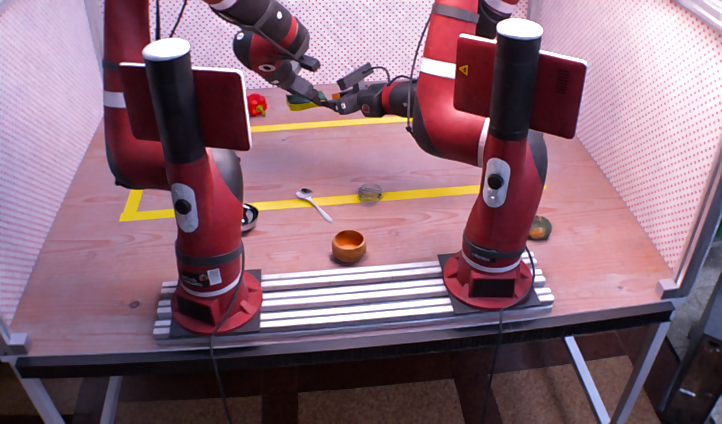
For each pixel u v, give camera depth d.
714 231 1.310
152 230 1.684
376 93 1.553
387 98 1.543
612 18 1.706
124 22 1.191
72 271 1.548
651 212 1.592
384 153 1.981
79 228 1.694
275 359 1.346
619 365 2.308
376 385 2.281
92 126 2.111
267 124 2.148
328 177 1.877
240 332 1.323
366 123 2.139
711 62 1.264
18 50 1.526
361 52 2.328
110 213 1.750
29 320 1.404
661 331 1.513
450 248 1.605
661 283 1.422
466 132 1.292
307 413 2.183
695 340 2.053
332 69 2.357
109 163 1.274
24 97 1.561
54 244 1.638
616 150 1.770
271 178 1.878
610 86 1.769
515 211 1.269
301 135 2.082
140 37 1.218
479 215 1.301
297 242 1.635
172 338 1.346
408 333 1.378
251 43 1.474
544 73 1.125
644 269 1.517
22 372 1.310
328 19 2.238
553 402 2.187
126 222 1.714
